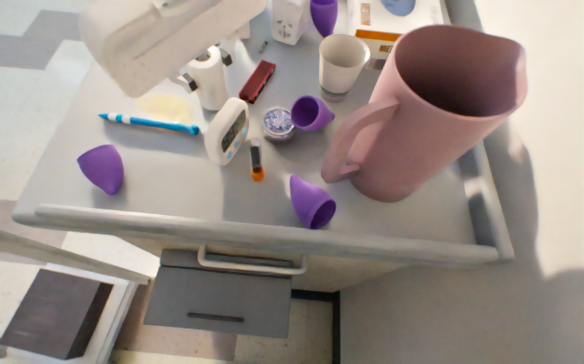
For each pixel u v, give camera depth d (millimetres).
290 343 1180
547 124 303
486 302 366
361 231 324
